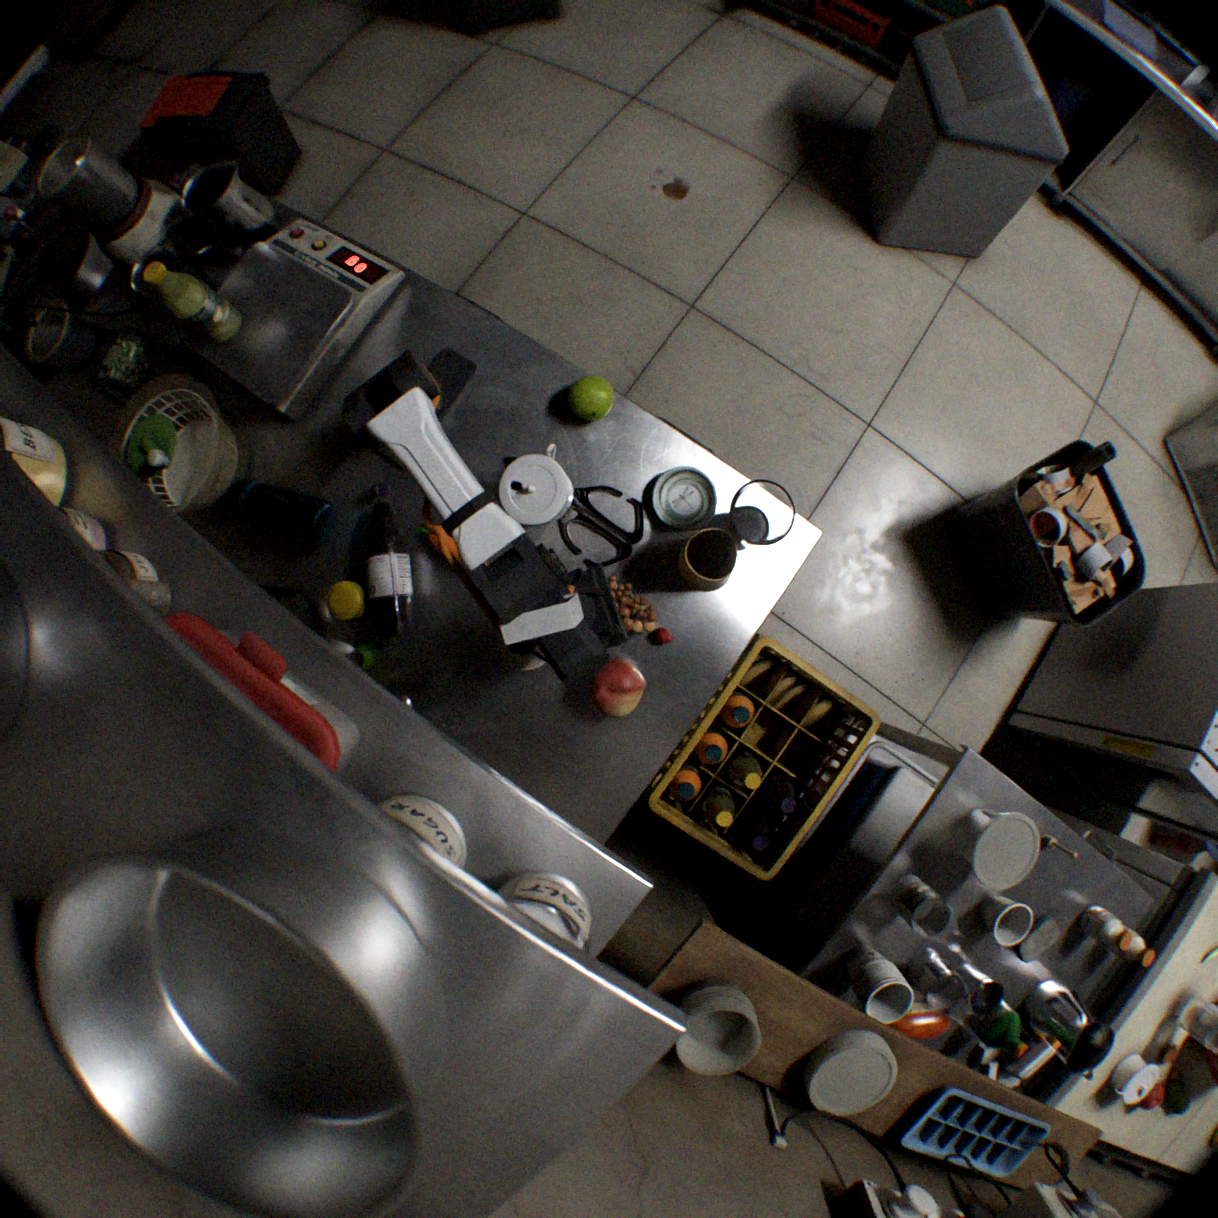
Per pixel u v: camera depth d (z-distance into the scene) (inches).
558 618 28.84
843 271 75.66
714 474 42.82
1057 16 58.99
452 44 79.79
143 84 83.93
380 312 44.46
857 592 74.90
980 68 45.44
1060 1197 22.94
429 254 78.88
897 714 74.30
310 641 25.59
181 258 44.41
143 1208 9.22
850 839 58.42
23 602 14.44
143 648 14.13
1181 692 45.32
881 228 72.37
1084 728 57.27
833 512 75.25
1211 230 54.00
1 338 66.51
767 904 62.69
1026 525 55.09
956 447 74.42
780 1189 23.60
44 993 10.14
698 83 77.33
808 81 76.39
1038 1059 33.77
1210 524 68.82
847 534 75.10
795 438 75.67
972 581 72.84
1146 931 42.46
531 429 43.59
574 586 32.39
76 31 78.39
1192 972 38.74
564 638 28.88
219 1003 13.80
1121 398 72.88
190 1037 13.72
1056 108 61.31
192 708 14.01
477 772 25.08
